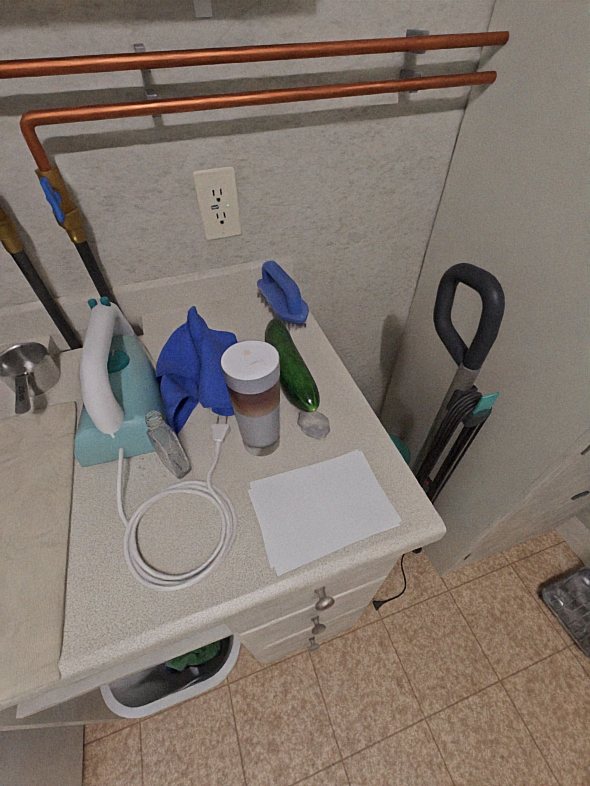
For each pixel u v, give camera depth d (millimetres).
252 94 491
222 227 655
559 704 993
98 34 444
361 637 1103
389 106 607
